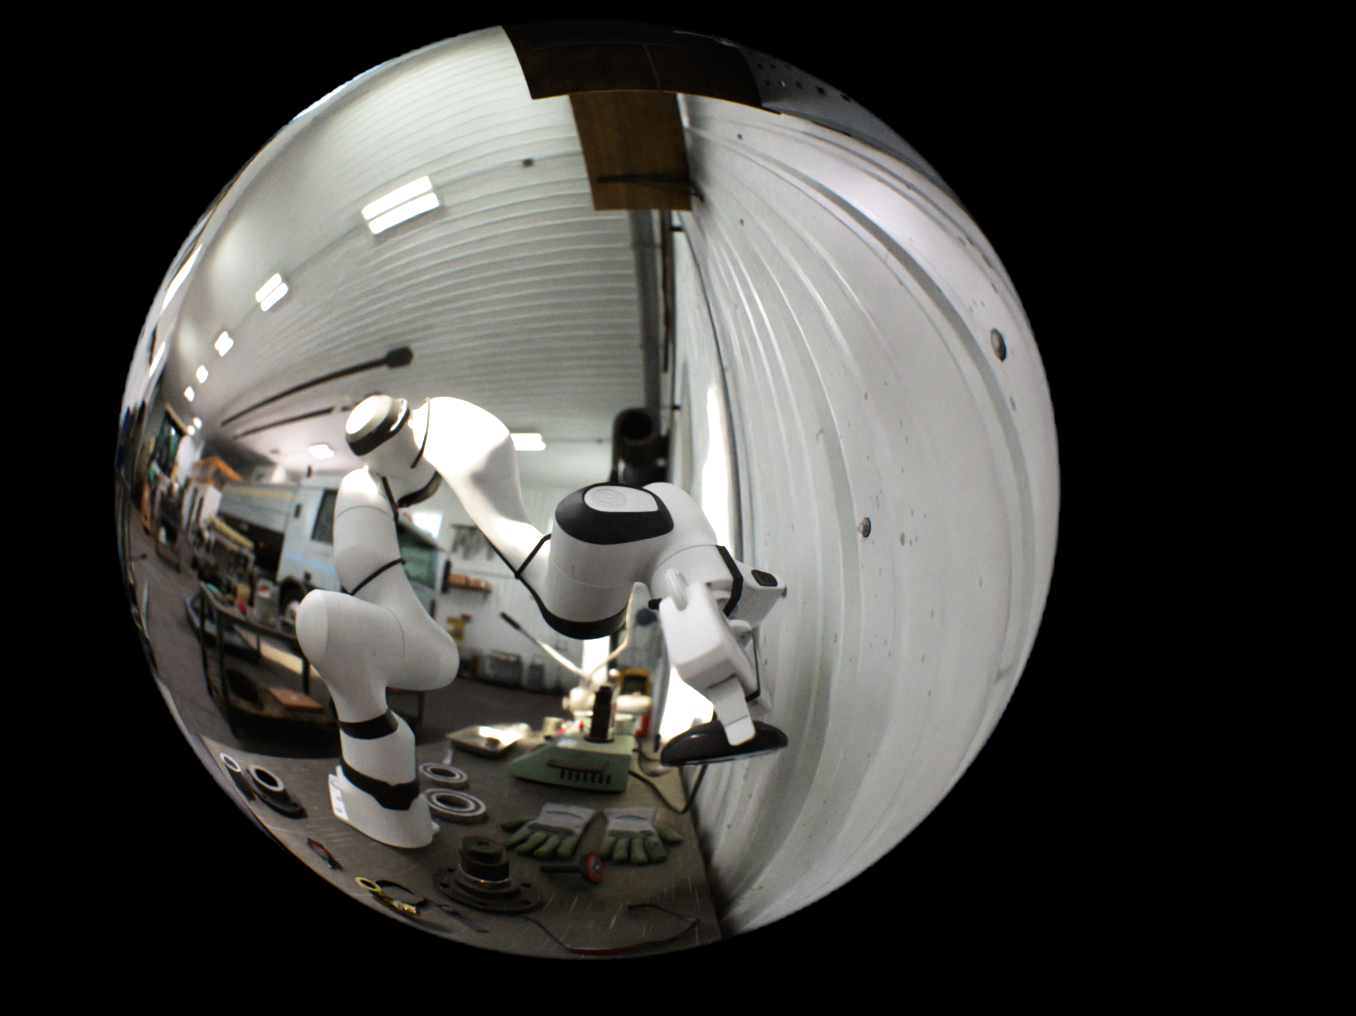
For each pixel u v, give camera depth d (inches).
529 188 120.35
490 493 18.31
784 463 18.62
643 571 14.00
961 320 2.76
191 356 156.27
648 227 115.00
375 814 8.21
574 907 4.88
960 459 4.16
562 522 13.51
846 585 9.64
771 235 14.61
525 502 413.79
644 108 21.04
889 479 7.84
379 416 18.41
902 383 6.54
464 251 156.21
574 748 26.56
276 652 115.50
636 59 3.02
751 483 26.94
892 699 5.10
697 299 54.40
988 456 2.89
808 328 13.47
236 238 65.08
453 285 178.85
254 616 47.41
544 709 227.96
